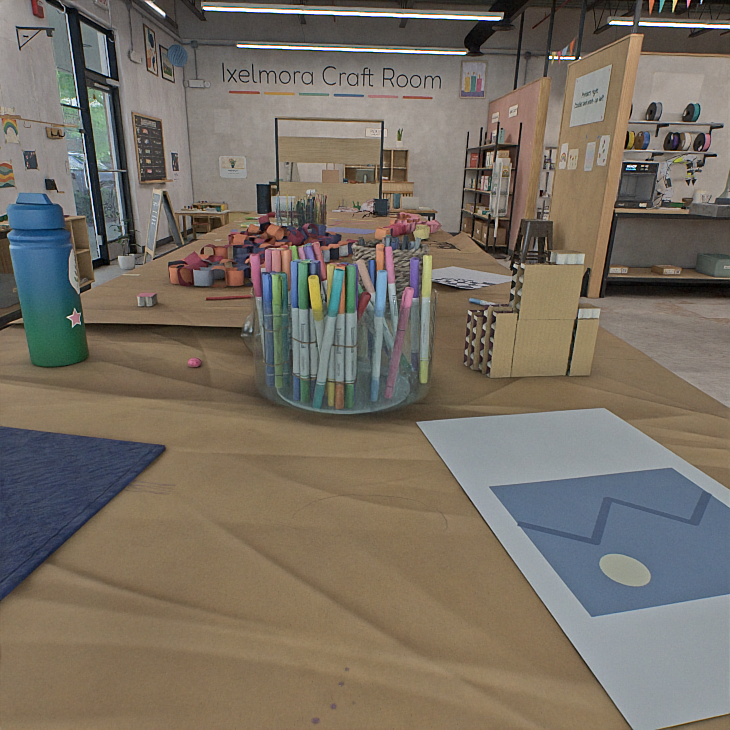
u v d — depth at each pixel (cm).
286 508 53.3
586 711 33.9
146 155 795.3
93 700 33.7
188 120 996.4
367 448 65.1
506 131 888.3
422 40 970.7
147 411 73.4
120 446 63.2
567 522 51.9
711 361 387.3
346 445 65.7
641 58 567.8
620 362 97.5
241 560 46.1
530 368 88.9
